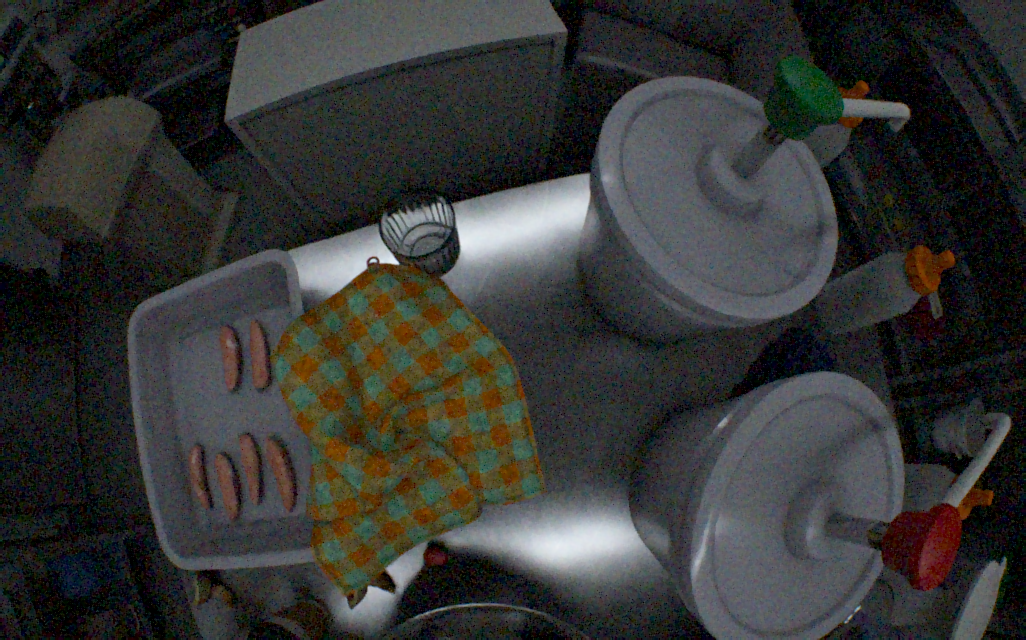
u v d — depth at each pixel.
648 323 0.354
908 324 1.093
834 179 1.284
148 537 1.150
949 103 0.633
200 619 0.346
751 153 0.230
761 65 0.879
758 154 0.225
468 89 0.885
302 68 0.743
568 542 0.379
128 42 0.899
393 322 0.417
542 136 1.113
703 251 0.260
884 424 0.214
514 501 0.380
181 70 1.228
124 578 0.893
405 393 0.399
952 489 0.120
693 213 0.268
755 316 0.241
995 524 0.652
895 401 1.129
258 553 0.323
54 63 0.952
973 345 1.023
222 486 0.382
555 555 0.376
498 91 0.914
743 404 0.253
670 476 0.285
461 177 1.246
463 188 1.311
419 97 0.871
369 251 0.471
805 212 0.268
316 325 0.383
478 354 0.428
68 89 1.020
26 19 0.683
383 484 0.323
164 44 1.298
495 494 0.376
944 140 0.730
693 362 0.426
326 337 0.382
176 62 1.249
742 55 0.951
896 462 0.204
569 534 0.382
